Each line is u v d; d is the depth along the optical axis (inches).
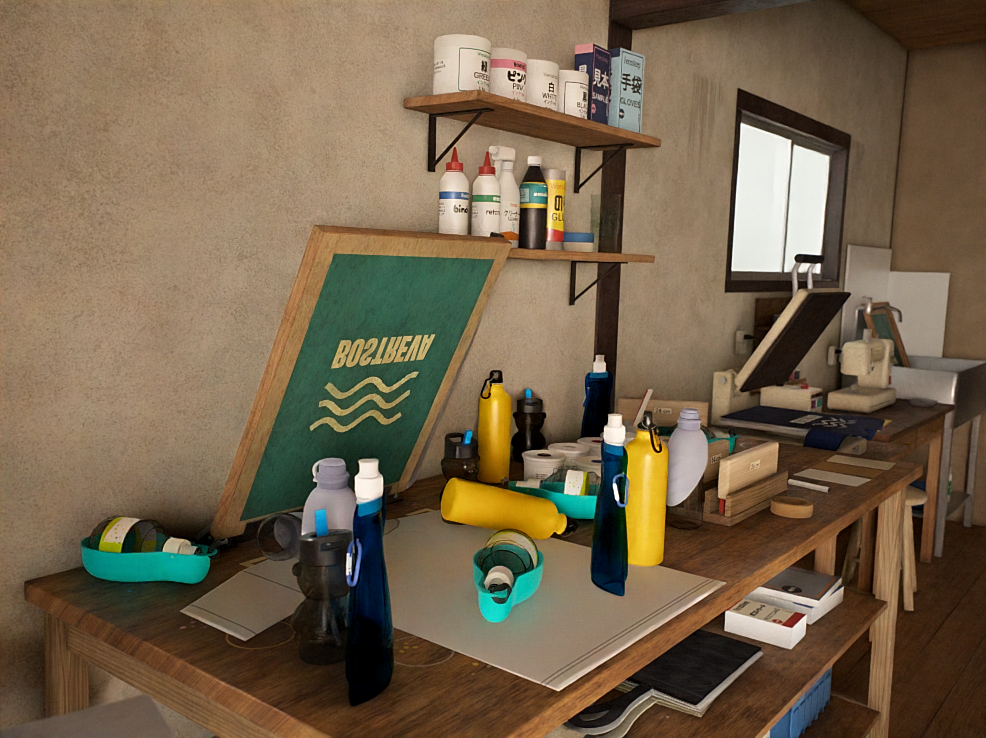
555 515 60.69
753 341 135.82
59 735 24.58
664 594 52.01
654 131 105.65
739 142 124.50
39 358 51.61
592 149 94.29
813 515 70.39
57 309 52.14
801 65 140.11
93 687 56.27
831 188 163.21
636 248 105.02
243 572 53.84
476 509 58.50
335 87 66.83
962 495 179.59
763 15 126.85
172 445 58.88
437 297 59.07
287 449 56.71
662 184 108.50
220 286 60.58
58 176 51.49
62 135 51.46
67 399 53.11
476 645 44.40
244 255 61.86
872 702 93.36
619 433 51.65
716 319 124.72
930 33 172.14
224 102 59.52
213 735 63.83
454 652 43.73
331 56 66.26
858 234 171.92
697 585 53.61
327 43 65.86
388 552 58.07
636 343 107.26
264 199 62.73
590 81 84.79
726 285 125.73
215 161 59.38
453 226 71.40
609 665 42.83
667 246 111.10
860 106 164.91
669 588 53.03
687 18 93.81
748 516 69.18
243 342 62.48
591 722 62.69
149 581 52.21
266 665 41.87
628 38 98.57
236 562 55.75
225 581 52.47
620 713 64.07
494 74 73.38
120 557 51.13
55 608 49.71
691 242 116.24
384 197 71.87
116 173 54.15
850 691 108.94
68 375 53.02
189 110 57.56
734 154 123.64
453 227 71.41
